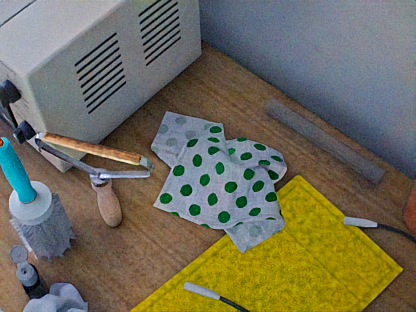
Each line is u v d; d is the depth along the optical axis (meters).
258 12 0.937
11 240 0.856
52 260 0.839
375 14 0.768
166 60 0.934
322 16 0.843
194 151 0.894
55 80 0.761
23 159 0.928
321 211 0.864
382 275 0.810
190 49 0.969
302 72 0.961
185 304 0.797
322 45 0.884
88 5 0.774
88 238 0.856
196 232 0.857
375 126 0.920
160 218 0.870
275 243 0.841
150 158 0.923
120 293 0.812
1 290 0.815
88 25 0.756
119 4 0.775
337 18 0.824
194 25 0.938
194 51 0.982
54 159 0.873
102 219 0.871
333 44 0.866
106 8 0.770
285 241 0.842
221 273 0.820
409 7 0.719
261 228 0.851
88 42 0.769
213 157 0.868
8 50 0.738
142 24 0.835
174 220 0.868
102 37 0.785
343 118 0.965
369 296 0.795
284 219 0.860
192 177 0.888
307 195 0.879
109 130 0.922
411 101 0.827
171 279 0.817
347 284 0.805
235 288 0.808
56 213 0.786
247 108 0.967
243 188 0.866
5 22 0.767
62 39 0.744
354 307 0.788
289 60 0.964
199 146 0.891
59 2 0.780
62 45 0.739
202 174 0.882
